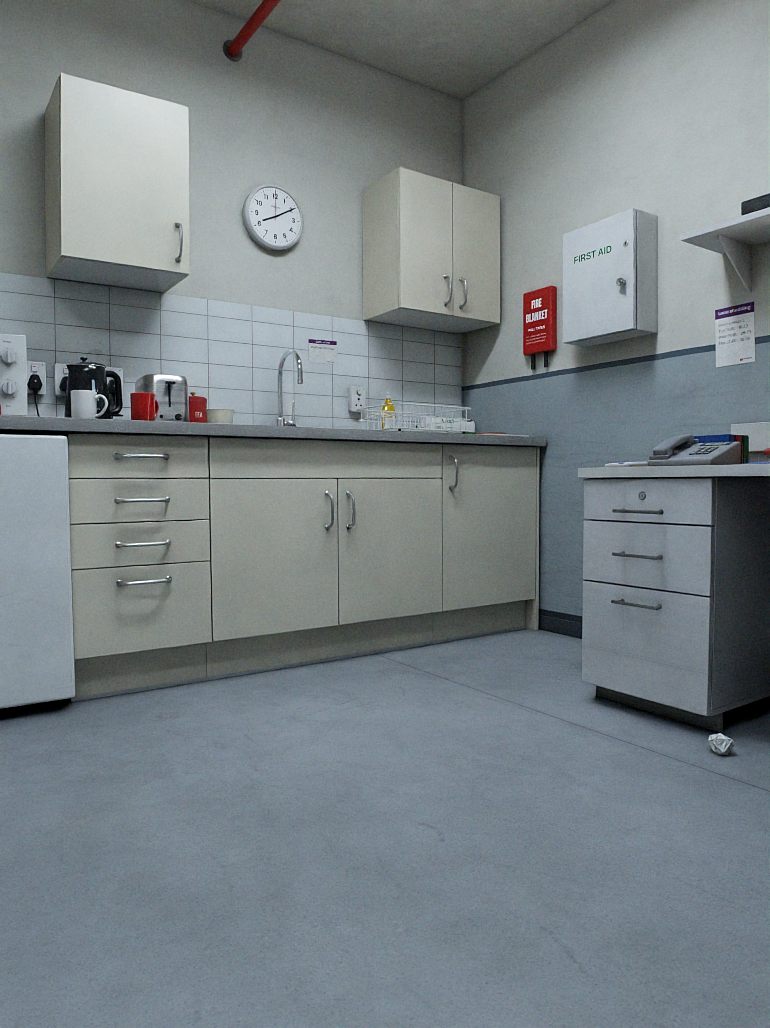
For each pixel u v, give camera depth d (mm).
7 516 2068
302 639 2745
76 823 1458
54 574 2146
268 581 2585
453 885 1231
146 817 1488
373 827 1446
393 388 3531
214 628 2478
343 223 3345
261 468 2554
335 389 3349
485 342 3636
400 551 2906
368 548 2819
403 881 1245
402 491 2900
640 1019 907
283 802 1562
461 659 2825
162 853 1341
